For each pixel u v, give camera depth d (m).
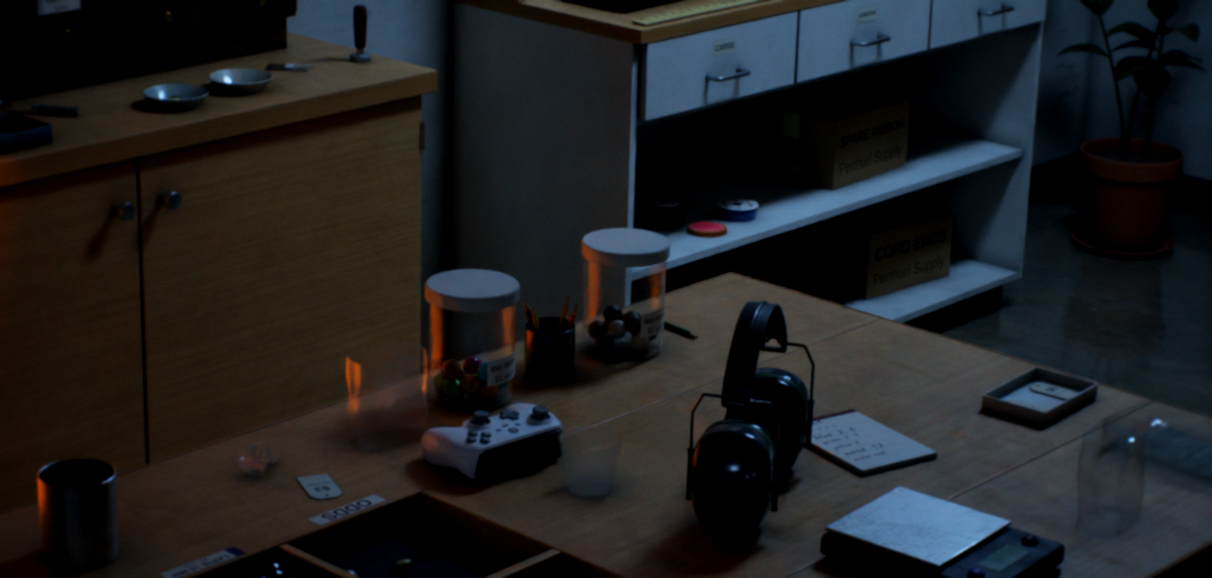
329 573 2.396
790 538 2.493
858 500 2.590
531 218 5.031
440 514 2.566
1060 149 6.985
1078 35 6.912
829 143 5.492
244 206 4.122
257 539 2.455
